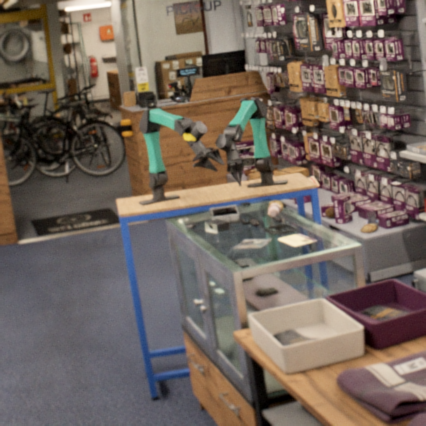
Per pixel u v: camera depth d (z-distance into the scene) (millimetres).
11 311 5790
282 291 3549
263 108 4438
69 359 4844
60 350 4998
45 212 9033
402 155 5412
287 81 7705
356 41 6285
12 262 7106
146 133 4329
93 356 4877
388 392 2223
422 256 5878
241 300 3099
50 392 4362
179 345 4974
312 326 2965
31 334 5303
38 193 10131
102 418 4019
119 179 10578
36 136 11096
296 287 5860
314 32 7054
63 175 11115
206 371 3716
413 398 2183
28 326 5461
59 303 5925
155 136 4337
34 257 7228
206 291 3506
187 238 3665
